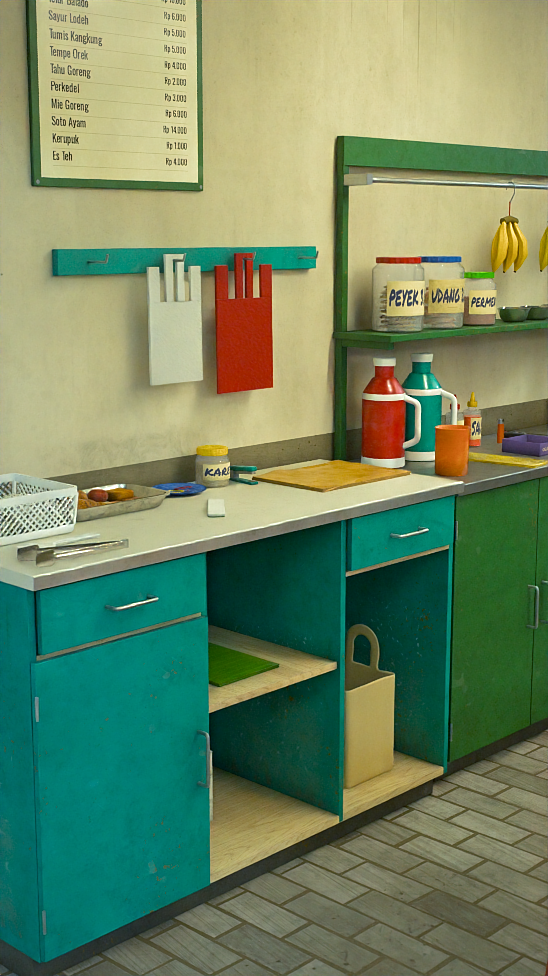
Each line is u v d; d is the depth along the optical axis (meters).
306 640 3.337
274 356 3.656
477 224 4.241
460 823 3.507
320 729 3.345
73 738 2.668
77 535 2.872
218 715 3.608
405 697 3.706
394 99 3.876
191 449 3.479
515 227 4.198
